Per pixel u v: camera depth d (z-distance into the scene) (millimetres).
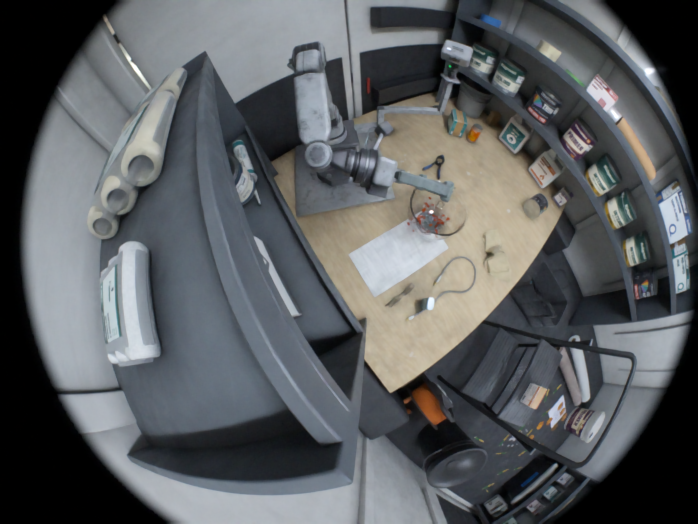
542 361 460
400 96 1021
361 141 976
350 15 476
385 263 786
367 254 800
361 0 411
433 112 651
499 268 740
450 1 458
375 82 916
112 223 115
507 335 715
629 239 343
